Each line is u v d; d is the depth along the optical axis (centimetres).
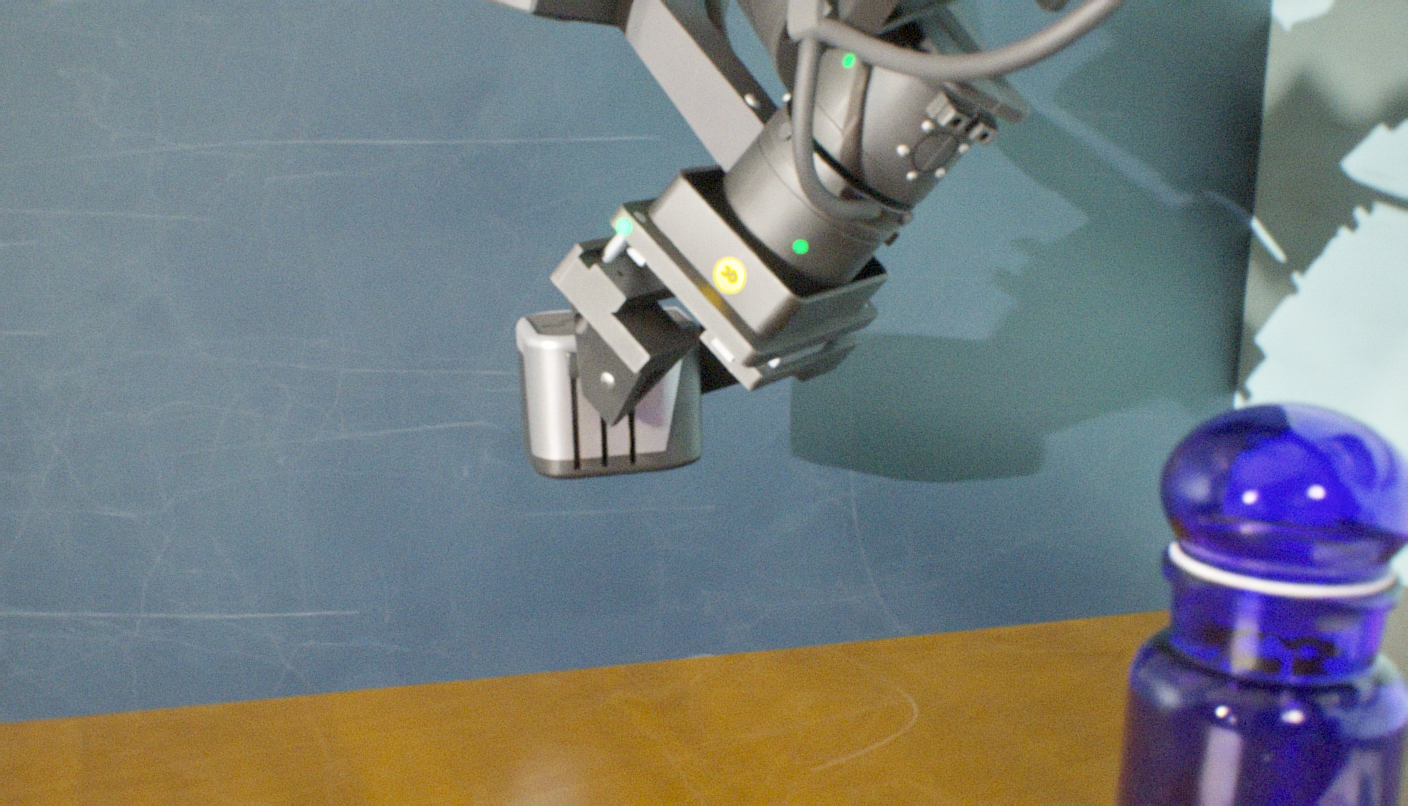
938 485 83.2
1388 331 77.5
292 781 49.5
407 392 73.4
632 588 79.0
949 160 54.9
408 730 53.5
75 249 67.7
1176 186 84.1
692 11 60.5
